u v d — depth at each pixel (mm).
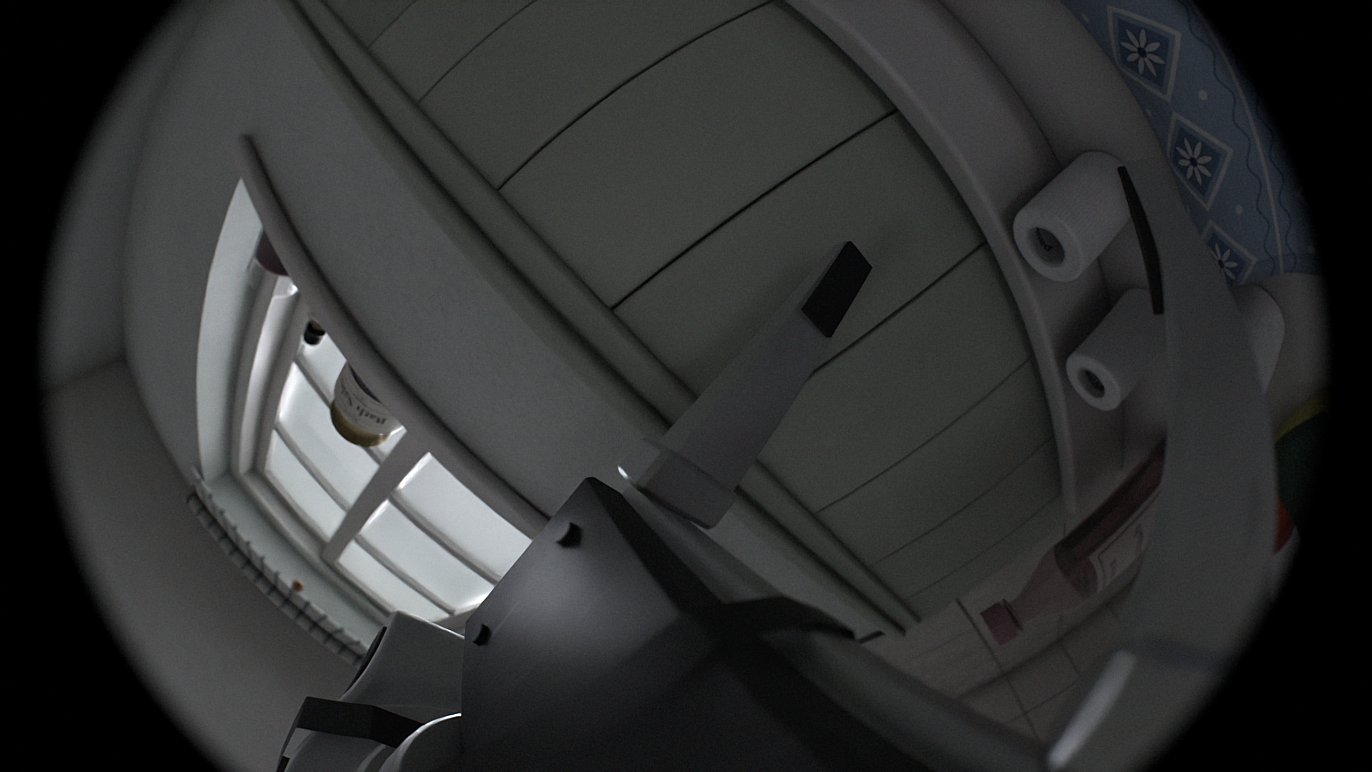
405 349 218
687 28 138
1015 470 221
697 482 82
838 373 198
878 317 187
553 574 64
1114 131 73
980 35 99
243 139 142
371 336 216
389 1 116
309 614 435
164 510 282
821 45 138
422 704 53
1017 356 189
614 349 192
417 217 188
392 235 192
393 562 498
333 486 492
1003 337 186
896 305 185
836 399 203
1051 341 157
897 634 275
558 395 224
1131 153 72
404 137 153
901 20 106
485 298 205
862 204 168
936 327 187
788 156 162
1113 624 308
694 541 60
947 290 179
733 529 255
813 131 156
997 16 79
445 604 525
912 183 162
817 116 153
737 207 172
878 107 148
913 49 112
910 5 101
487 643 58
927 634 310
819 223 173
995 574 267
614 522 63
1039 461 217
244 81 124
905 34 109
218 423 346
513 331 211
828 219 172
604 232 178
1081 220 94
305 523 534
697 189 170
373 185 180
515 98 153
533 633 51
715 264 182
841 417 207
